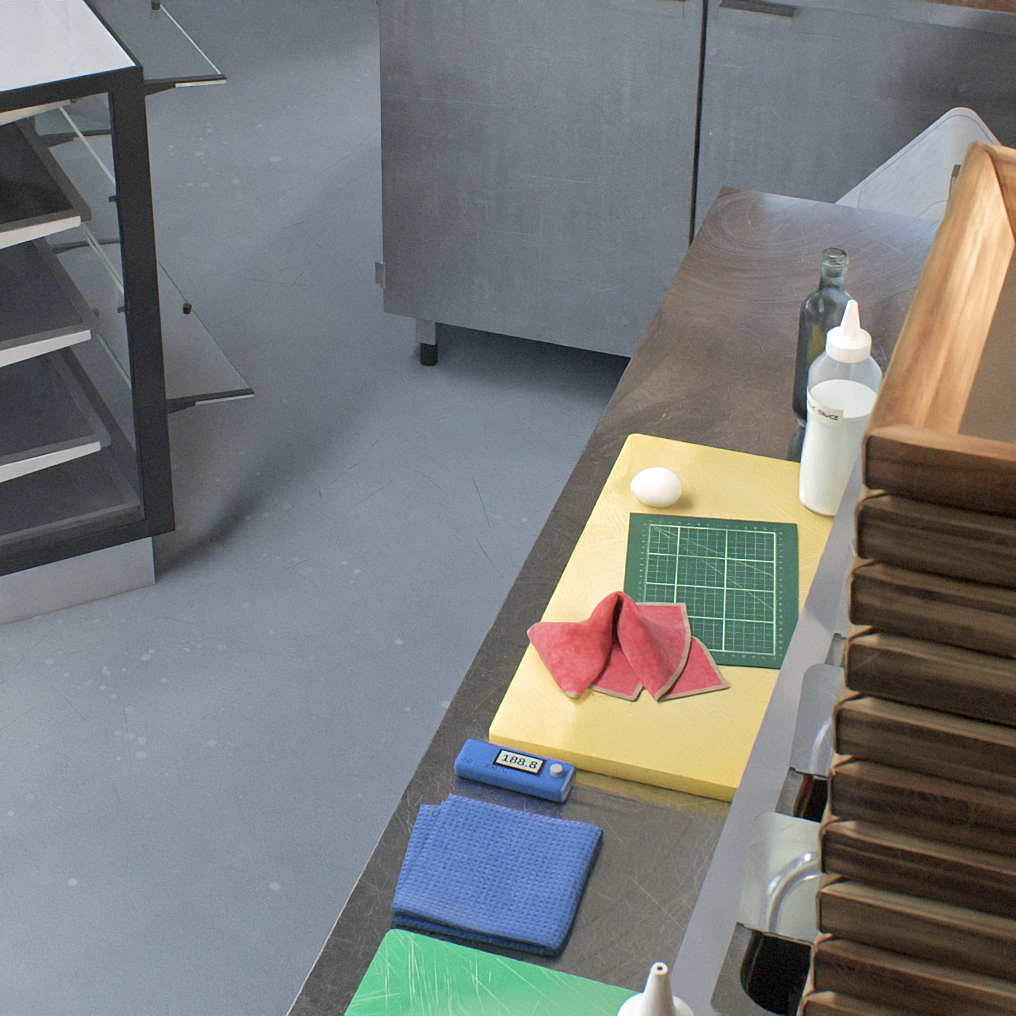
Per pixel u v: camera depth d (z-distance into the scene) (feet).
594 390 14.866
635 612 7.933
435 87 13.829
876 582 3.368
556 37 13.426
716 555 8.476
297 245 16.327
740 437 9.213
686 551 8.494
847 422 8.442
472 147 13.945
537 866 7.259
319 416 14.620
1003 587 3.386
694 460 8.971
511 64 13.599
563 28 13.385
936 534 3.297
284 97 18.162
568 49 13.439
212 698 12.466
